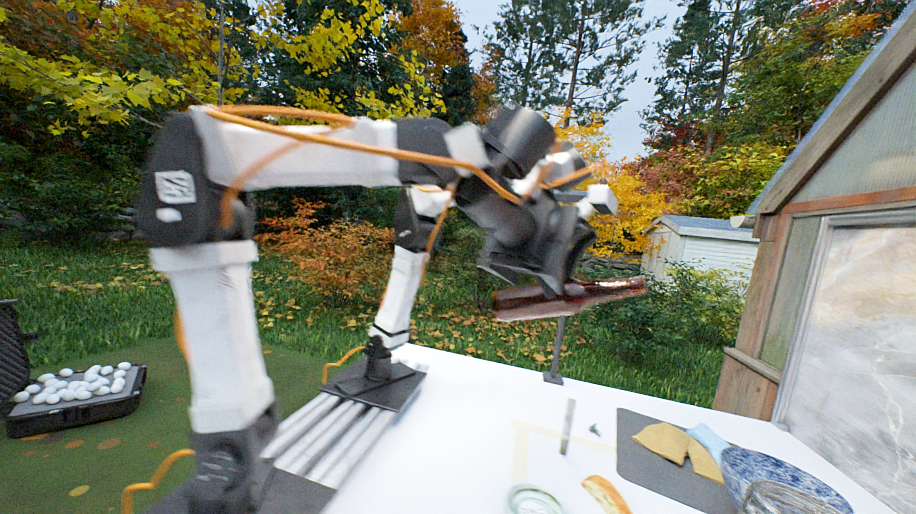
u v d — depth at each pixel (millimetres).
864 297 705
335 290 3784
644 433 747
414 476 549
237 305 341
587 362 3088
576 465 623
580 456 651
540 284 500
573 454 654
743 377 1257
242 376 342
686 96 23910
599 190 451
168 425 1606
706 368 3205
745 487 502
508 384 931
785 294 1150
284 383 2121
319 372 2324
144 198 291
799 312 840
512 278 481
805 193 1130
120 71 7571
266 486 437
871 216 697
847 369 718
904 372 614
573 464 625
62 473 1270
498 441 668
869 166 918
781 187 1205
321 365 2435
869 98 914
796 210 1142
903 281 637
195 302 325
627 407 876
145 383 1942
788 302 1132
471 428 702
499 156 321
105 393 1604
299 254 3490
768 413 1106
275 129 240
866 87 928
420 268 701
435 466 578
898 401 616
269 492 434
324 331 3134
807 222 1103
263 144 310
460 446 639
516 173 335
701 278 4004
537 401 852
